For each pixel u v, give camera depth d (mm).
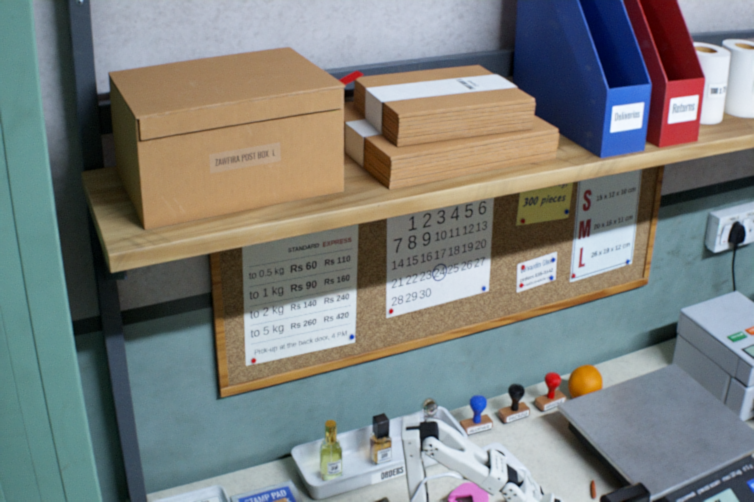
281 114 1042
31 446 819
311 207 1082
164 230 1025
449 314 1601
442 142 1161
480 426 1616
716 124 1379
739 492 1407
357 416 1615
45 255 757
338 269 1464
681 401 1593
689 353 1728
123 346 1311
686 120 1279
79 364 1342
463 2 1387
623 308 1810
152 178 1006
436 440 1183
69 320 790
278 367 1488
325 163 1097
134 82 1081
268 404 1521
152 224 1027
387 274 1509
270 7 1260
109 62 1191
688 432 1512
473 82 1249
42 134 717
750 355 1581
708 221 1825
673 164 1718
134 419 1366
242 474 1520
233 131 1028
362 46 1344
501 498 1469
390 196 1111
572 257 1677
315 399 1559
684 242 1818
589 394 1620
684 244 1821
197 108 994
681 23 1290
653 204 1717
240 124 1029
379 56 1362
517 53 1388
